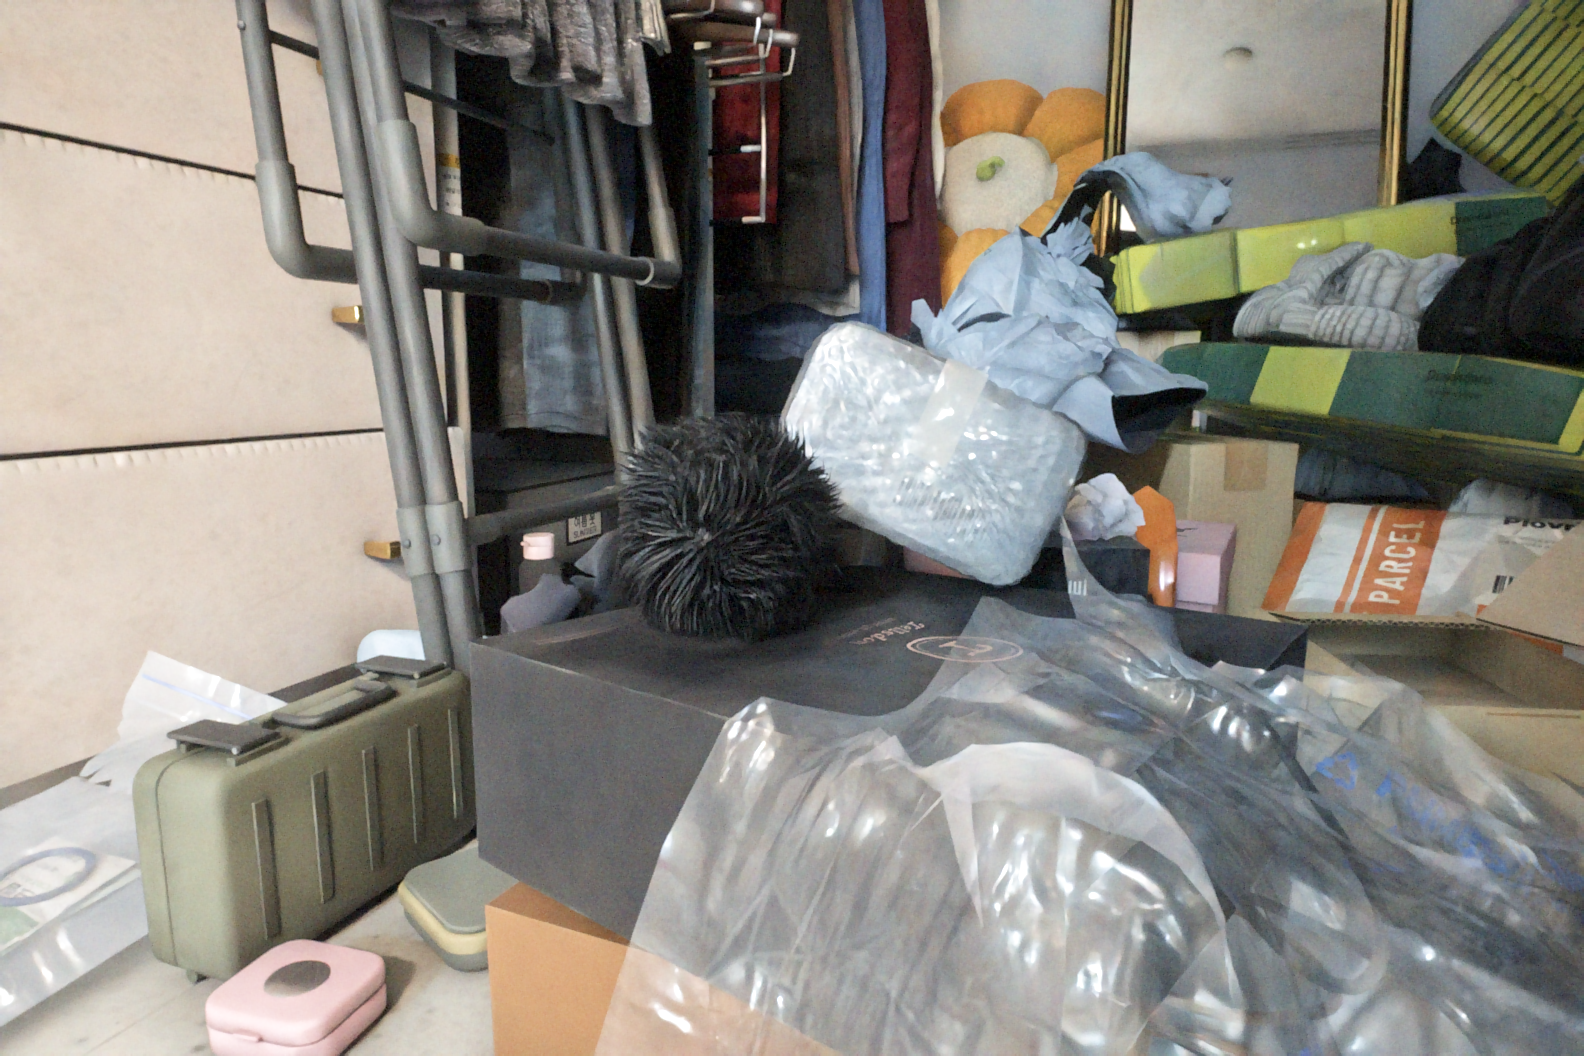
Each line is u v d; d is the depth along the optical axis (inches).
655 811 15.06
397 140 23.53
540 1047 16.87
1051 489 21.48
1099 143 74.59
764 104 53.26
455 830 25.16
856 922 12.65
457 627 26.38
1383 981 19.97
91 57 24.56
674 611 17.19
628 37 33.75
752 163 61.78
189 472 27.05
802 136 61.78
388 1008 19.15
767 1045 14.89
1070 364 38.80
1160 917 16.27
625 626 18.87
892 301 69.18
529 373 43.31
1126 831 18.04
